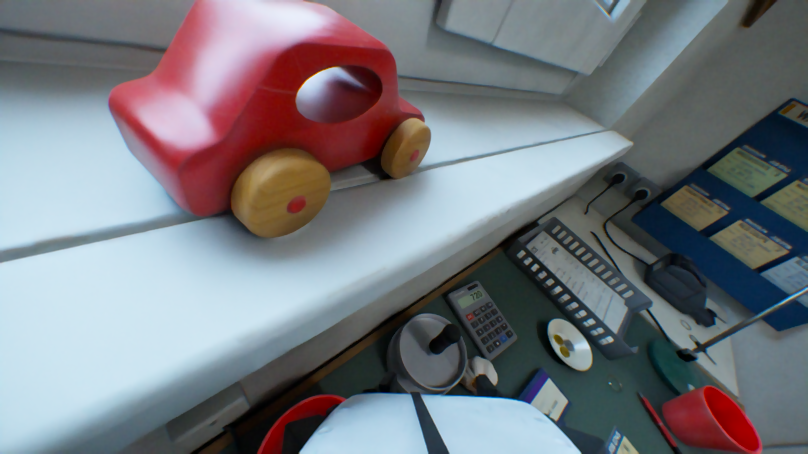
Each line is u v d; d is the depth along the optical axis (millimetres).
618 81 492
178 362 64
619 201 1111
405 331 420
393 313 478
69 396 55
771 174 807
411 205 137
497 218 167
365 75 105
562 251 804
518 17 249
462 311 522
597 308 681
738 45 785
